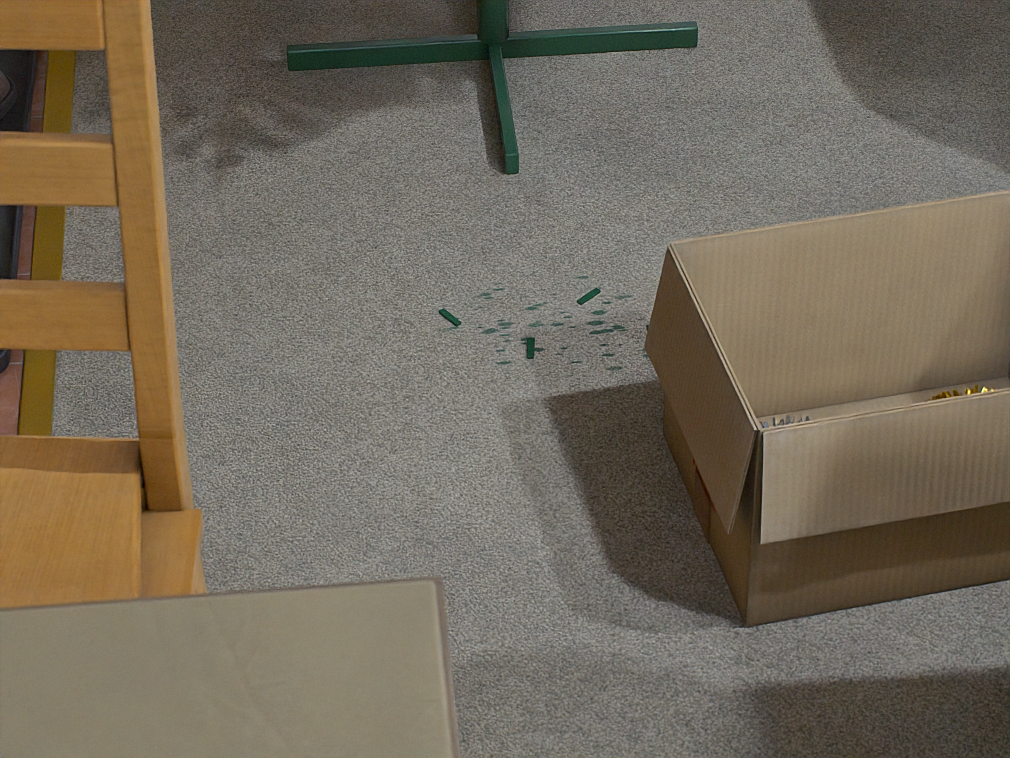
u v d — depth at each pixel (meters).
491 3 3.061
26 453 1.907
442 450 2.582
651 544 2.475
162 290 1.810
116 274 2.809
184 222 2.880
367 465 2.566
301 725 1.348
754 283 2.494
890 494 2.303
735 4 3.215
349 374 2.675
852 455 2.268
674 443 2.550
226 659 1.385
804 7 3.208
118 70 1.729
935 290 2.555
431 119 3.030
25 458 1.903
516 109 3.044
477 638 2.382
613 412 2.624
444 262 2.819
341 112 3.043
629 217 2.878
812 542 2.336
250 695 1.365
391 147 2.987
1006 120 3.014
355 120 3.030
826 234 2.476
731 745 2.278
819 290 2.518
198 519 1.909
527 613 2.406
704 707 2.313
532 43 3.115
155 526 1.904
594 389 2.652
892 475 2.291
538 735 2.290
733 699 2.320
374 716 1.353
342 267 2.814
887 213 2.478
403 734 1.343
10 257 2.828
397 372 2.676
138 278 1.805
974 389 2.531
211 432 2.607
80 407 2.639
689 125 3.014
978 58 3.116
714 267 2.470
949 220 2.501
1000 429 2.290
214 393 2.654
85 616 1.411
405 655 1.386
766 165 2.951
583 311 2.750
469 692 2.330
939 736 2.283
